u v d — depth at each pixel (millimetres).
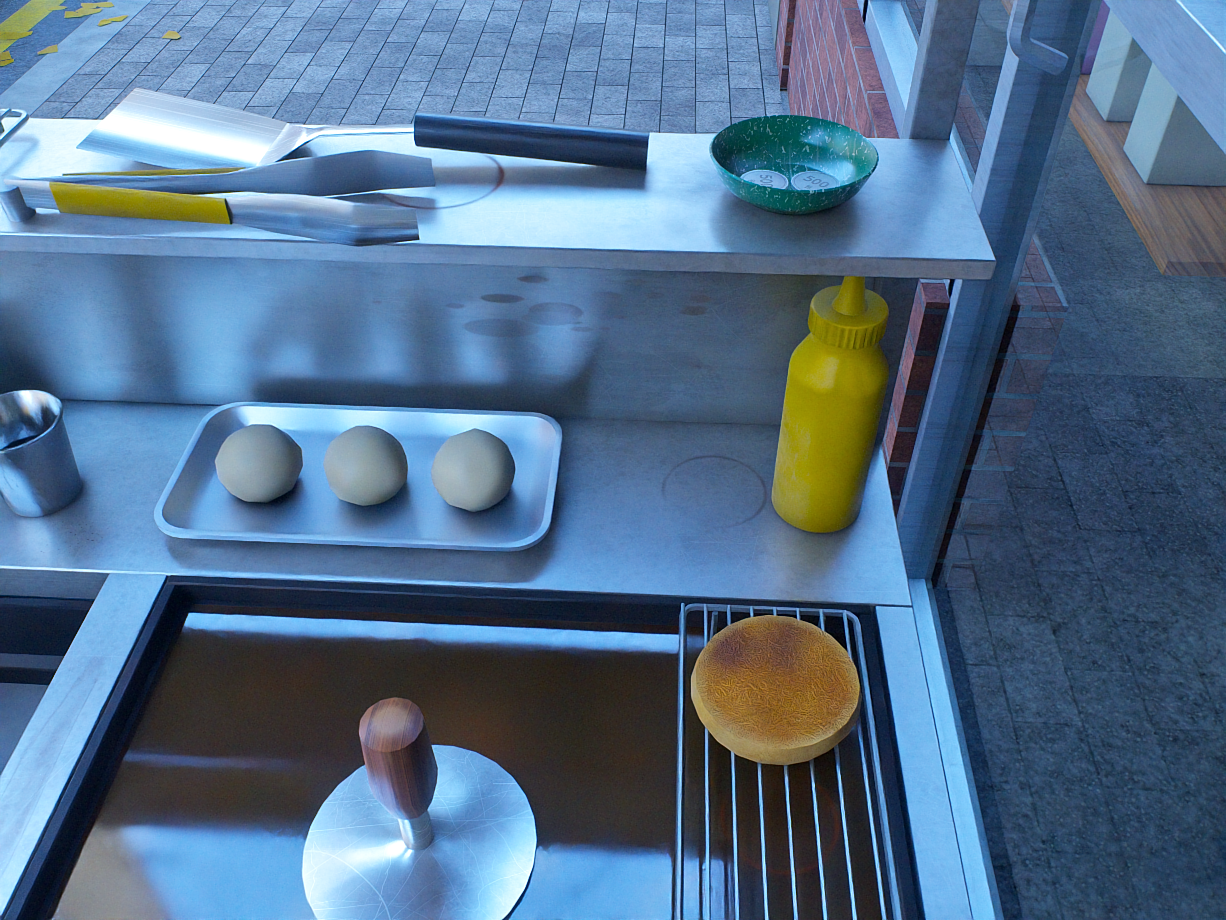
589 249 550
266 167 573
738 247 550
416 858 563
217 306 776
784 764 574
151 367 818
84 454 798
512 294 754
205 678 661
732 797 563
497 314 766
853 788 604
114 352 810
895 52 1868
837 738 575
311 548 726
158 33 3543
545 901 556
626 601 686
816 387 656
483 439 735
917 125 636
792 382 673
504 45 3457
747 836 583
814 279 731
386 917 546
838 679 598
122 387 833
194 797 601
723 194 591
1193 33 761
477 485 723
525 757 619
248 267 752
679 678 620
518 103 3132
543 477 765
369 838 577
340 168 579
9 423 752
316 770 614
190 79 3267
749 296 743
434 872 562
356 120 3052
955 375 1431
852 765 615
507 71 3303
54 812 584
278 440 741
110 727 619
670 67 3321
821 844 543
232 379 821
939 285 1415
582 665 668
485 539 730
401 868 563
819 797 600
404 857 564
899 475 1590
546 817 591
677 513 750
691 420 821
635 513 750
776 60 3341
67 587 725
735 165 597
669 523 743
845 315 637
